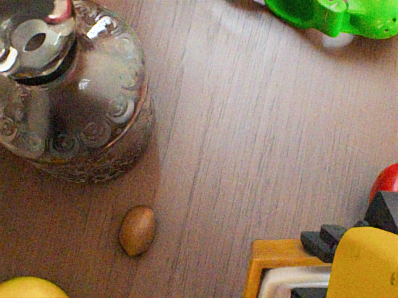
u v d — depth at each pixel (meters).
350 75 0.566
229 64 0.573
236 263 0.534
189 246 0.539
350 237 0.321
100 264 0.539
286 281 0.381
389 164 0.546
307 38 0.575
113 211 0.549
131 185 0.553
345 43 0.573
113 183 0.554
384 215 0.331
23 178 0.559
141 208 0.526
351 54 0.570
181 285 0.532
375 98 0.560
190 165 0.554
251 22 0.582
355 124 0.555
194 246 0.539
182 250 0.538
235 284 0.530
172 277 0.534
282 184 0.547
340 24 0.537
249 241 0.537
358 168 0.546
